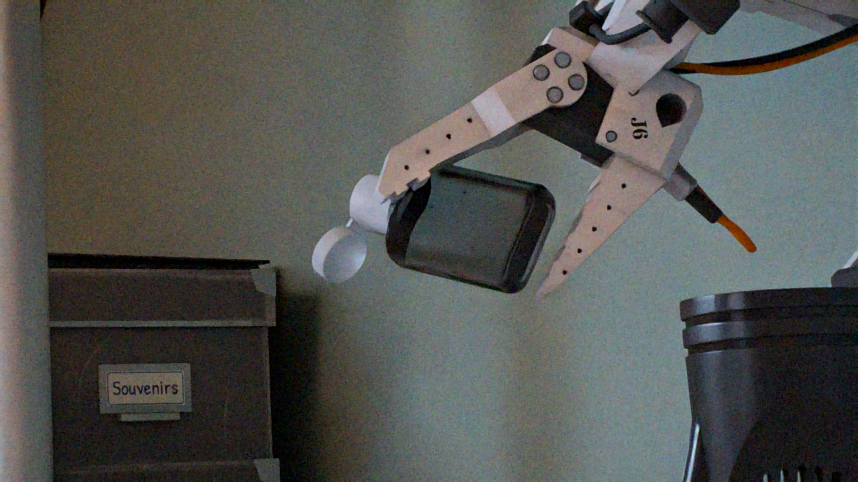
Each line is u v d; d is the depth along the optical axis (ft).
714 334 2.171
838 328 2.150
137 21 6.893
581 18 3.250
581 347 5.178
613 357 5.088
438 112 5.642
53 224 7.310
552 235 5.271
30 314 5.084
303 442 6.101
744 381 2.151
